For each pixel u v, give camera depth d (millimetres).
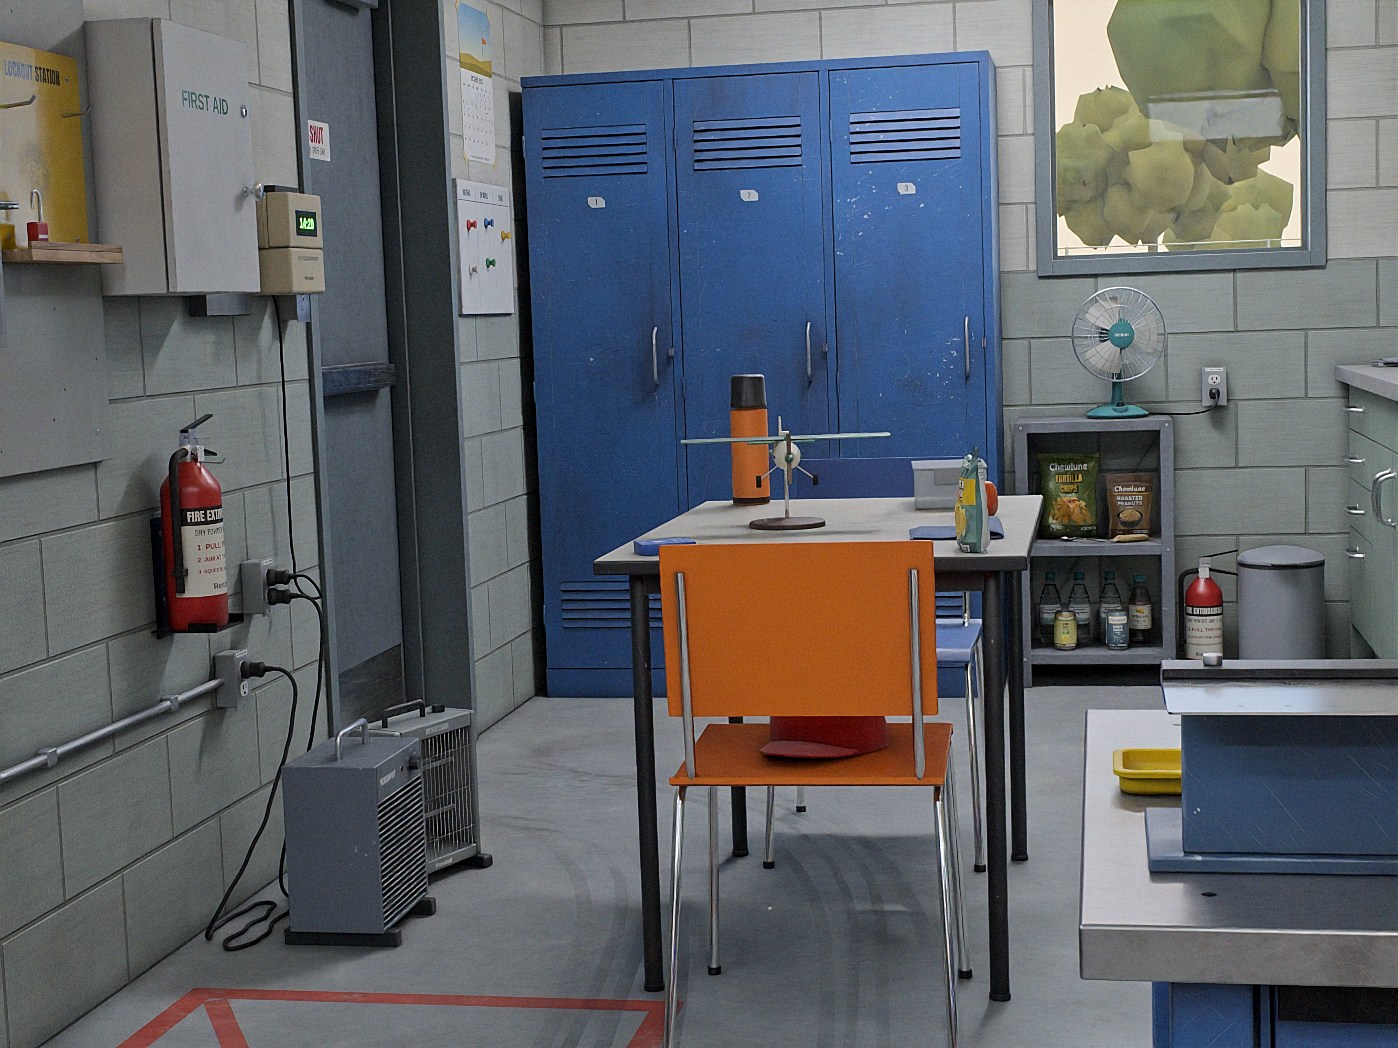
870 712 3023
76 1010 3431
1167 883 1197
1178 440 6218
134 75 3477
